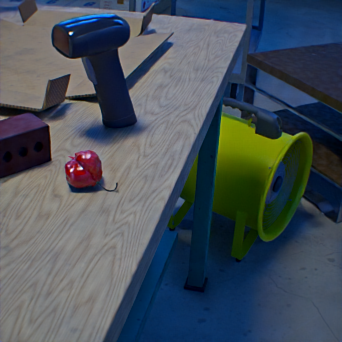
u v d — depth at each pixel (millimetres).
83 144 760
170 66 1039
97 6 3950
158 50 1118
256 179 1627
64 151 741
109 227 602
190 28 1269
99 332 469
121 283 526
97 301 503
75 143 762
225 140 1706
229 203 1699
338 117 2413
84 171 650
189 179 1755
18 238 575
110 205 638
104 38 710
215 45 1166
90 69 747
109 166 713
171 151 755
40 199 640
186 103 894
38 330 465
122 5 3751
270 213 1879
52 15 1273
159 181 688
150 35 1162
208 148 1434
